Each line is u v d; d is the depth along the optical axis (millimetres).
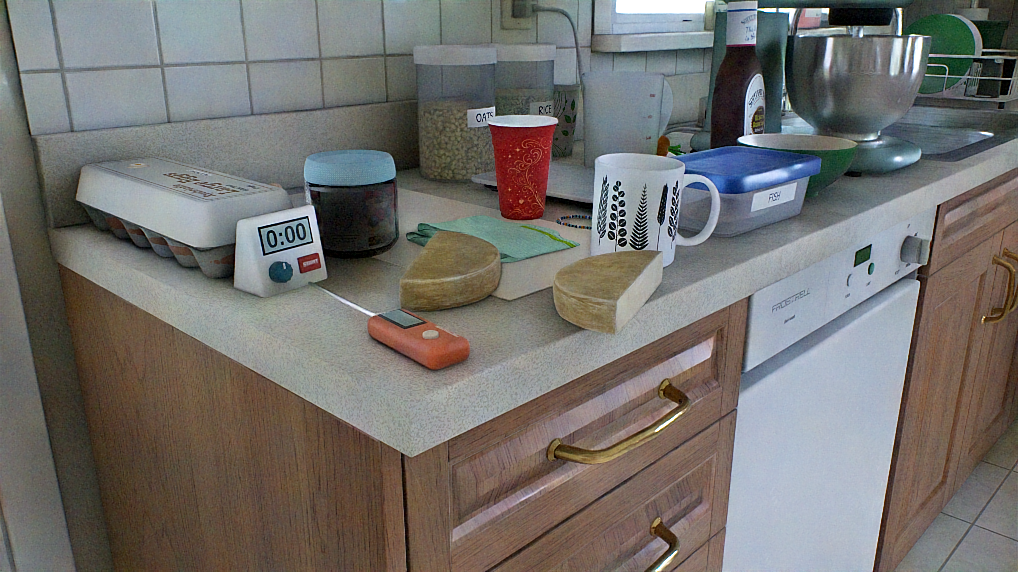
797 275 954
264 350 612
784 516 1114
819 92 1194
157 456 829
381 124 1180
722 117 1143
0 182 865
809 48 1187
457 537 614
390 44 1176
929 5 2684
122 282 784
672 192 732
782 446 1053
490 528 637
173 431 781
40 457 942
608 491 759
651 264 669
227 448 702
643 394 762
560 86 1367
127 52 921
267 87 1053
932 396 1524
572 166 1158
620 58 1568
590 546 766
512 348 577
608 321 590
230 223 711
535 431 663
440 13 1230
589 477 724
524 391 575
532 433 661
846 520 1322
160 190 749
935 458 1648
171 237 728
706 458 886
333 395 557
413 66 1215
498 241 809
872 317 1196
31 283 908
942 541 1863
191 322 693
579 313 604
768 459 1028
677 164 764
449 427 526
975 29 2089
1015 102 2158
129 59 924
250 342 625
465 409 534
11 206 877
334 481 584
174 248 746
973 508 1987
